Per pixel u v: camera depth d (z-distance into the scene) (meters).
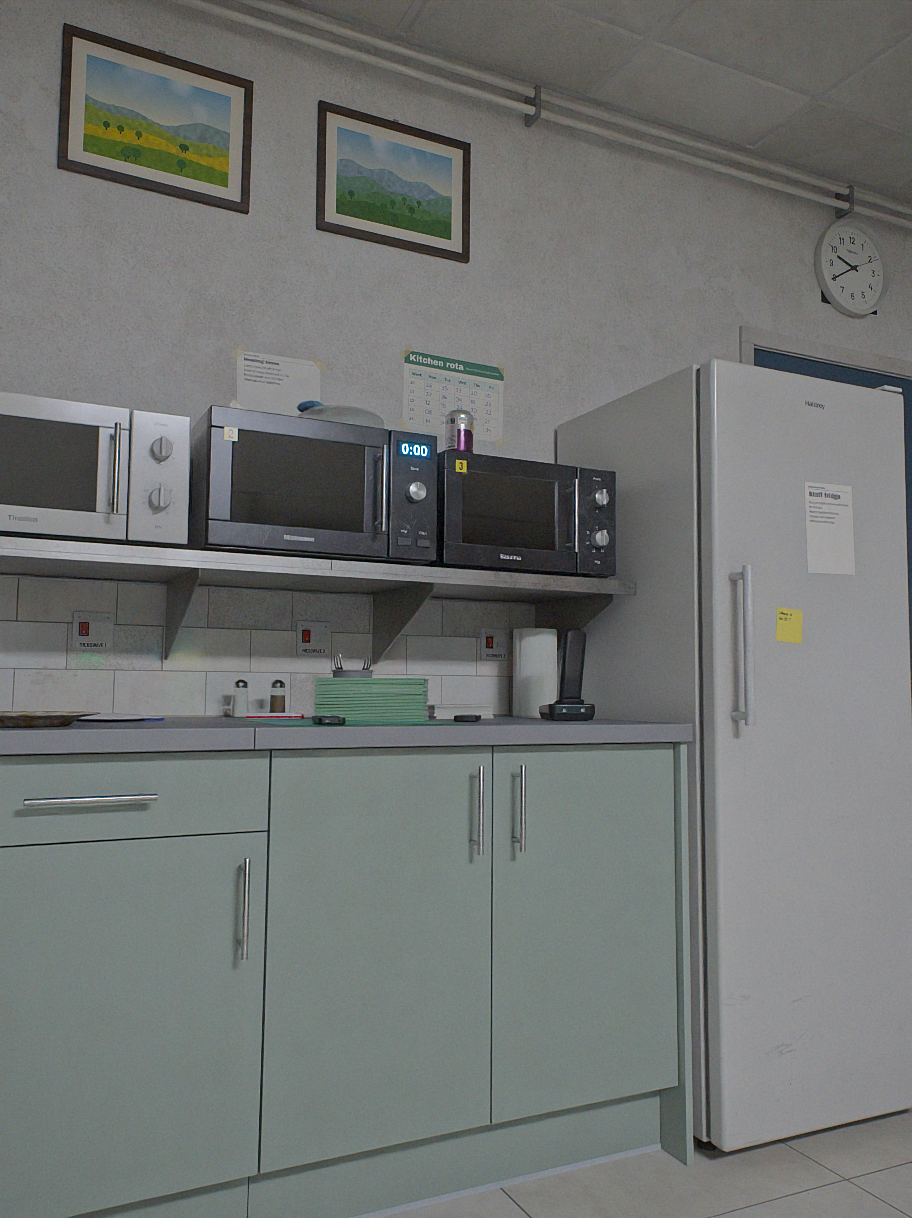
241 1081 1.665
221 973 1.662
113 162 2.241
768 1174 2.002
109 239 2.231
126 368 2.227
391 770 1.822
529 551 2.213
